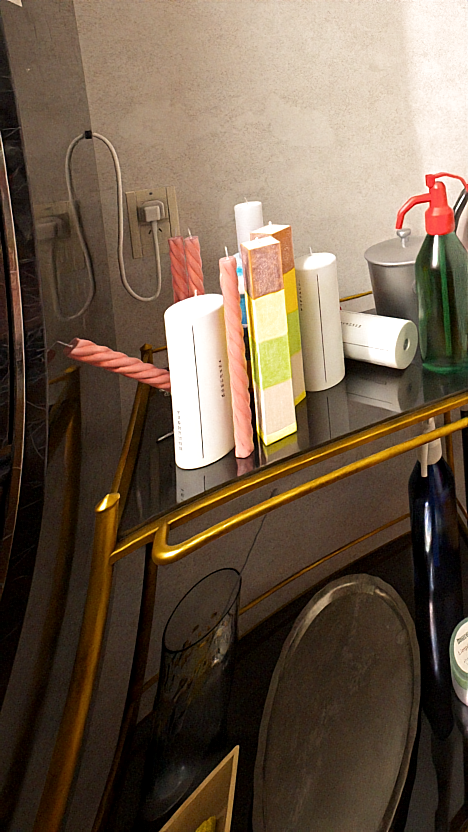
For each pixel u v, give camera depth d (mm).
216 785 864
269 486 1105
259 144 1064
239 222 824
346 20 1130
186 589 1055
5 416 582
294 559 1136
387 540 1225
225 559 1078
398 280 958
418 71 1207
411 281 960
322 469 1151
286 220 1093
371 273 989
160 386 707
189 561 1052
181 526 1041
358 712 905
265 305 704
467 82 1264
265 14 1059
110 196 960
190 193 1015
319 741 891
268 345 708
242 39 1042
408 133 1202
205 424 685
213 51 1021
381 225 1184
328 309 823
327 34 1113
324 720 906
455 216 1201
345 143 1140
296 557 1137
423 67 1212
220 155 1034
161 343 1006
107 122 953
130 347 985
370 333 864
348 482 1178
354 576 1058
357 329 877
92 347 641
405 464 1236
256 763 881
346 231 1149
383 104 1173
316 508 1150
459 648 924
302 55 1093
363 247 1168
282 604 1132
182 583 1051
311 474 1141
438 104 1233
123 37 958
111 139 957
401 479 1233
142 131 977
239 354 685
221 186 1037
